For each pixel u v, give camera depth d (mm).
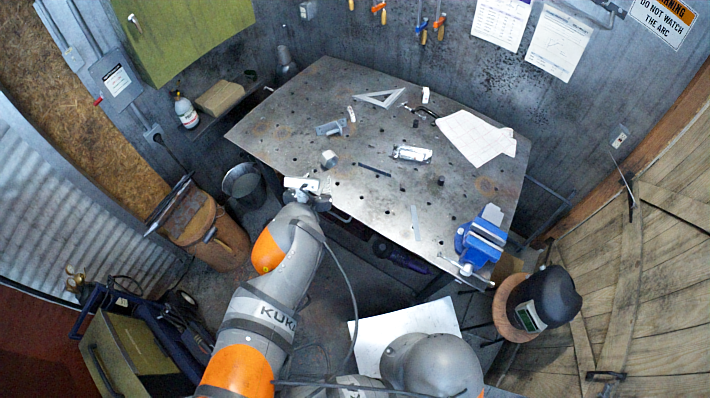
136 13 546
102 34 588
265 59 1572
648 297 415
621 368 362
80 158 748
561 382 595
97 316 603
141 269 1325
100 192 867
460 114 1070
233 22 956
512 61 888
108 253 1033
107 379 452
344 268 1664
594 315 661
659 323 318
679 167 433
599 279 752
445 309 839
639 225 599
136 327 770
